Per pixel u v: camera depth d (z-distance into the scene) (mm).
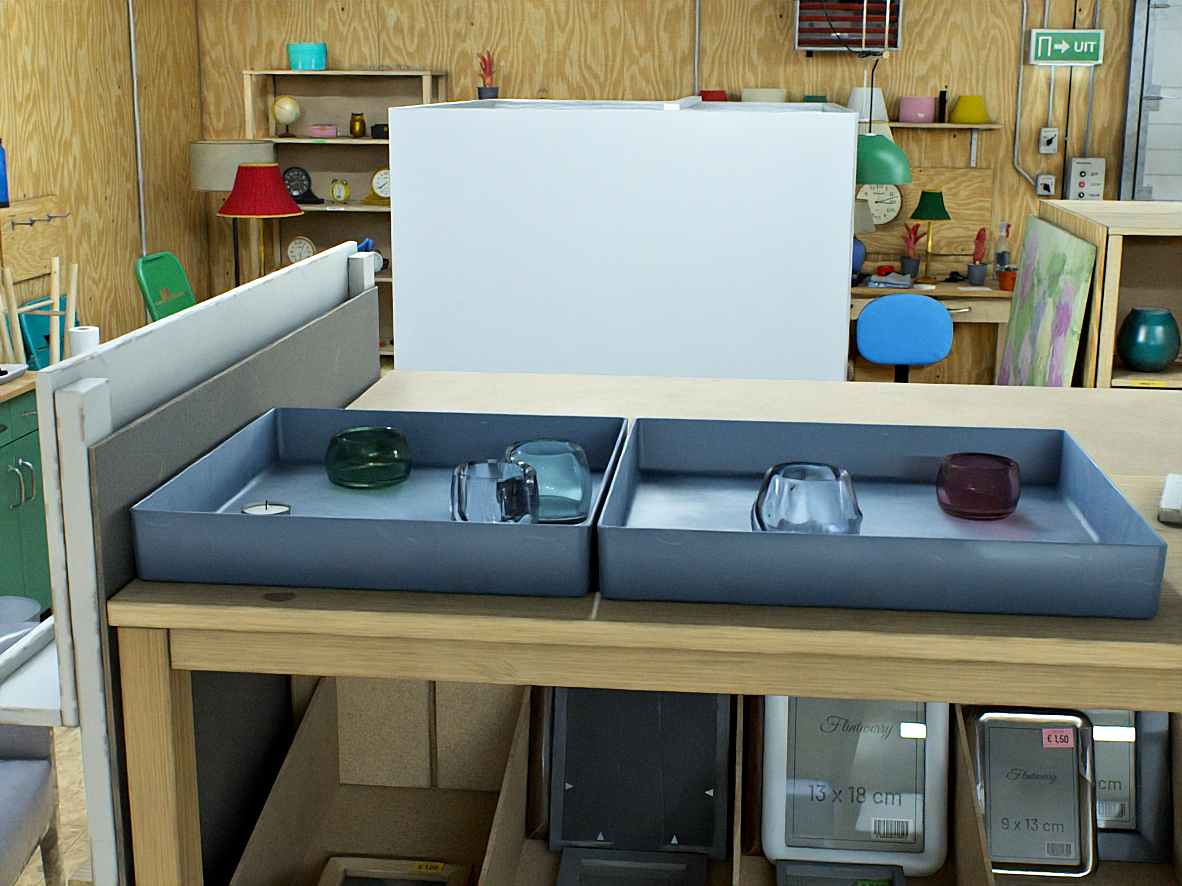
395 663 1017
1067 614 998
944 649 971
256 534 1036
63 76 6200
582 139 3525
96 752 1062
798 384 1747
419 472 1335
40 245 6018
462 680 1015
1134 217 3821
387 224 7809
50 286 6143
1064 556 988
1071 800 1333
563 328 3630
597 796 1358
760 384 1745
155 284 5881
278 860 1277
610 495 1089
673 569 1015
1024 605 999
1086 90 7365
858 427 1317
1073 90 7371
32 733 3186
